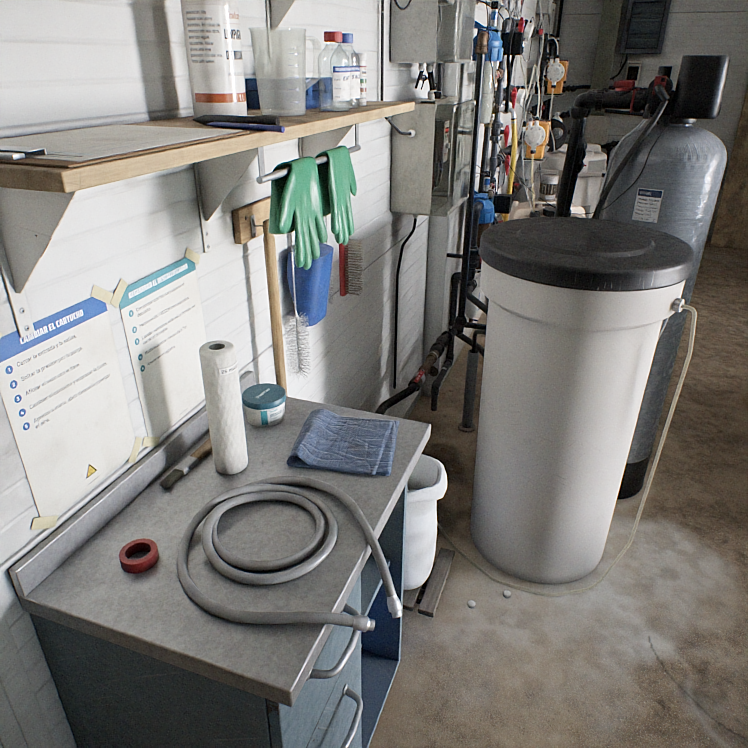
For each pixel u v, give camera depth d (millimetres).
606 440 1764
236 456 1118
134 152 628
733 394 3183
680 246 1660
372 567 1450
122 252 971
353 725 1013
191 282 1151
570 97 5767
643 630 1861
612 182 1938
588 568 2034
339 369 1975
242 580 891
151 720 918
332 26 1537
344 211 1215
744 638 1837
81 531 959
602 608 1935
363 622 834
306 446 1177
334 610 860
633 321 1549
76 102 841
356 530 1001
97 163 581
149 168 640
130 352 1023
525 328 1665
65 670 944
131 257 991
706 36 5222
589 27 5480
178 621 838
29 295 820
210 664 781
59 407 898
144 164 633
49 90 798
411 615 1907
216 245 1214
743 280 4841
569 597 1974
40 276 831
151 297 1051
